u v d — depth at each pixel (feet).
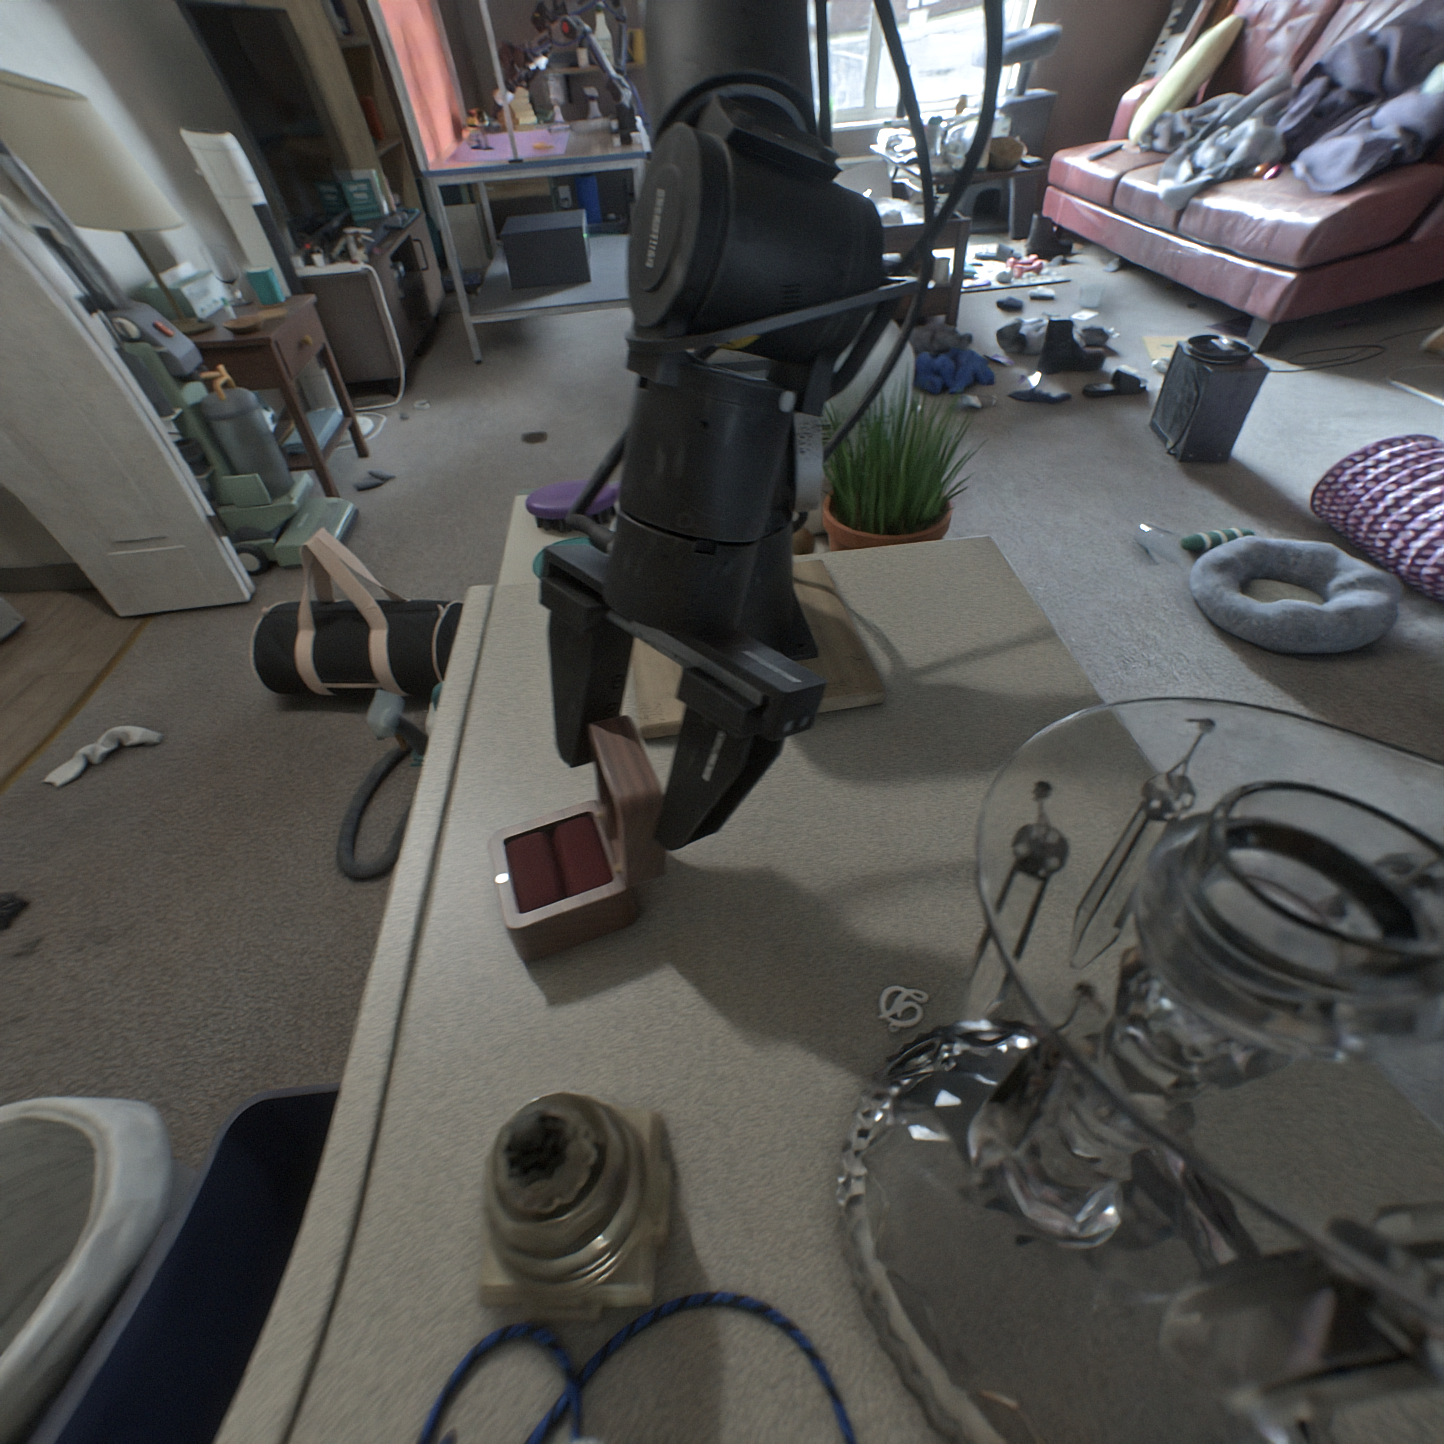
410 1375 0.832
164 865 5.134
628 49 14.616
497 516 8.400
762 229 0.742
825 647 1.618
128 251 7.919
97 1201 2.533
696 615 0.931
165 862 5.153
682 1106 1.002
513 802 1.406
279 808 5.452
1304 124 10.978
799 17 0.805
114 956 4.651
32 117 6.592
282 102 10.219
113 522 6.694
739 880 1.250
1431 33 10.592
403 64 10.184
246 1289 2.768
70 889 5.045
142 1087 4.071
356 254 10.168
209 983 4.471
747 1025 1.076
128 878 5.074
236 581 7.212
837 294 0.806
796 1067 1.030
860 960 1.136
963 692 1.545
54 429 6.164
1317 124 10.904
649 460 0.864
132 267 7.912
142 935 4.743
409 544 8.067
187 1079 4.074
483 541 8.023
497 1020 1.104
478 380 11.508
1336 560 6.195
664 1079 1.029
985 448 8.854
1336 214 9.410
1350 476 6.779
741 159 0.734
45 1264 3.246
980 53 14.734
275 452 7.718
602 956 1.167
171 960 4.600
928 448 2.068
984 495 8.068
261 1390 0.847
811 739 1.475
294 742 5.946
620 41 11.959
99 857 5.223
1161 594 6.632
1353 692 5.621
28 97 6.565
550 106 15.385
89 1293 2.443
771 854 1.284
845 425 1.535
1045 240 14.365
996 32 1.066
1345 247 9.618
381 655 5.771
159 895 4.956
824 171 0.781
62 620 7.404
